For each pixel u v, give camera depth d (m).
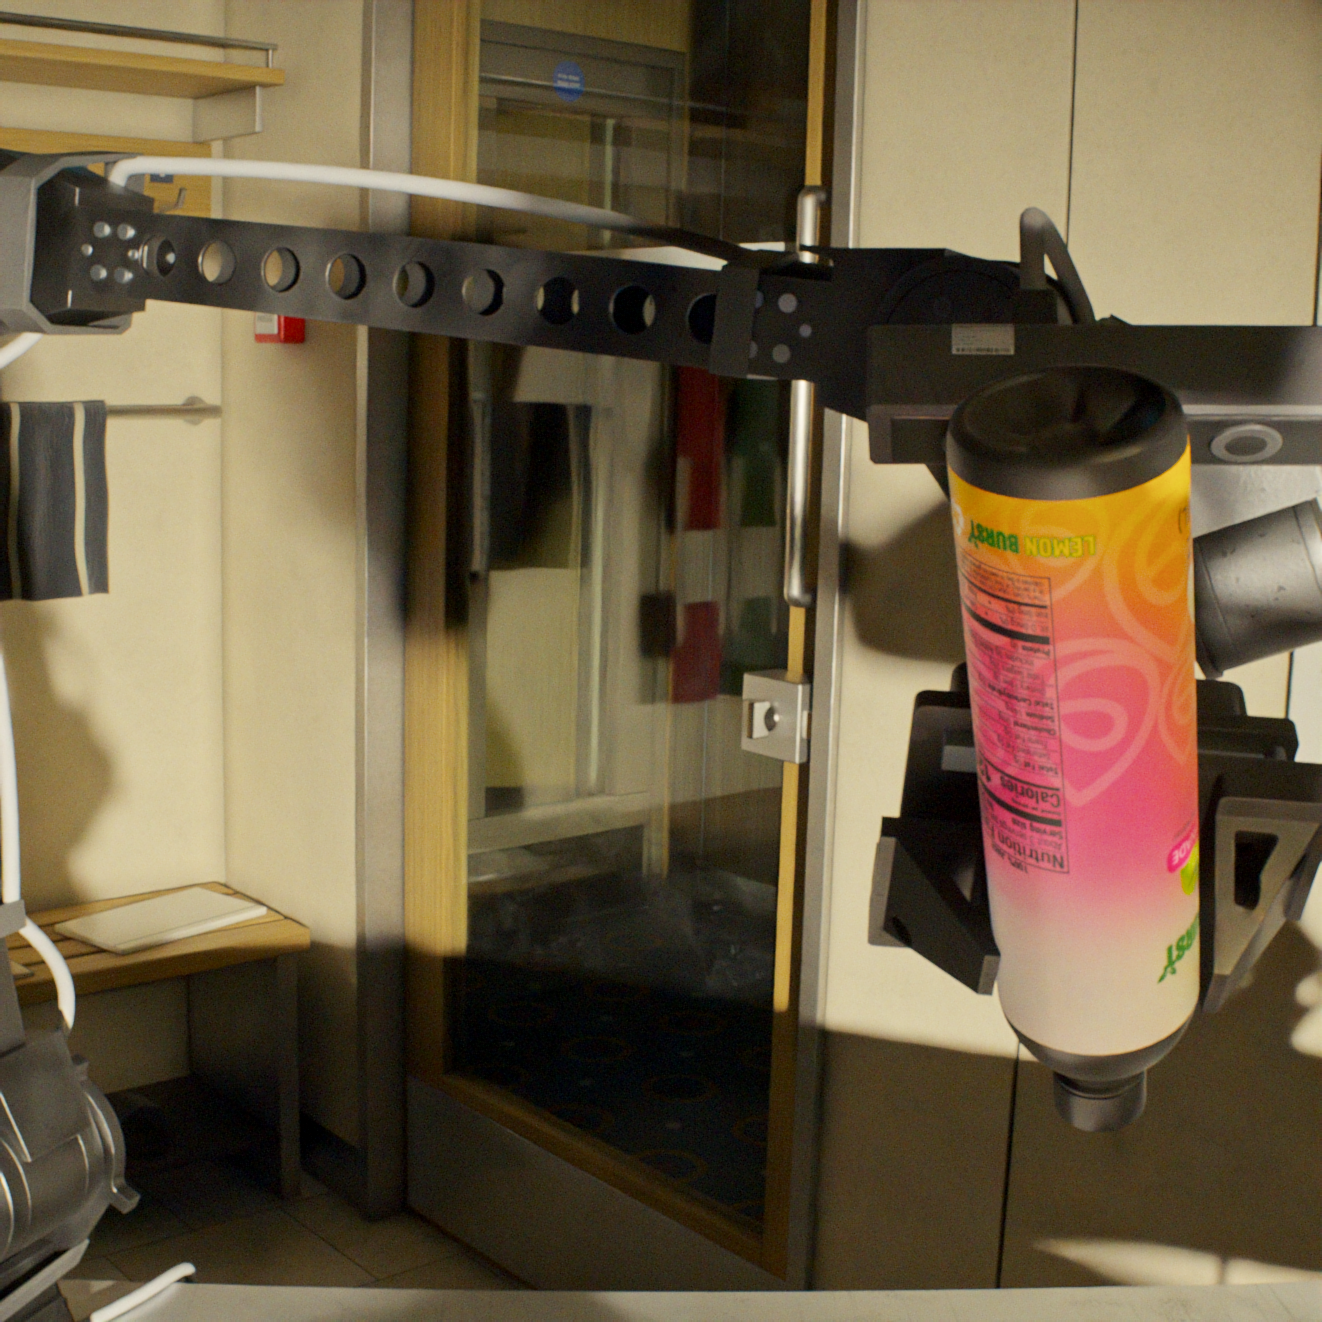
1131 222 1.663
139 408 2.836
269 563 2.943
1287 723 0.497
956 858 0.497
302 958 2.973
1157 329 0.460
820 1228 2.094
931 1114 1.948
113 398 2.903
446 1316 0.969
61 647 2.906
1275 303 1.558
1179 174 1.619
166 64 2.606
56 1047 0.791
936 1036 1.934
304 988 2.977
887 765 1.957
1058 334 0.463
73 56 2.515
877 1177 2.017
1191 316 1.624
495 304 0.654
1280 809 0.477
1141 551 0.391
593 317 0.609
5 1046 0.773
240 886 3.118
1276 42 1.531
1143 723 0.413
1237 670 1.621
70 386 2.853
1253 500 0.531
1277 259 1.553
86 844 2.981
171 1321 0.950
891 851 0.502
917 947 0.506
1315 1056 1.589
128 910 2.899
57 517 2.762
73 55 2.514
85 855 2.982
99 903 2.970
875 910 0.518
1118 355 0.458
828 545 1.979
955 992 1.909
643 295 0.634
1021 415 0.414
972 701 0.437
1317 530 0.525
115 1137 0.802
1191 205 1.613
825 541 1.982
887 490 1.923
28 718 2.886
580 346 0.612
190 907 2.928
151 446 2.957
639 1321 0.971
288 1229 2.829
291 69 2.775
